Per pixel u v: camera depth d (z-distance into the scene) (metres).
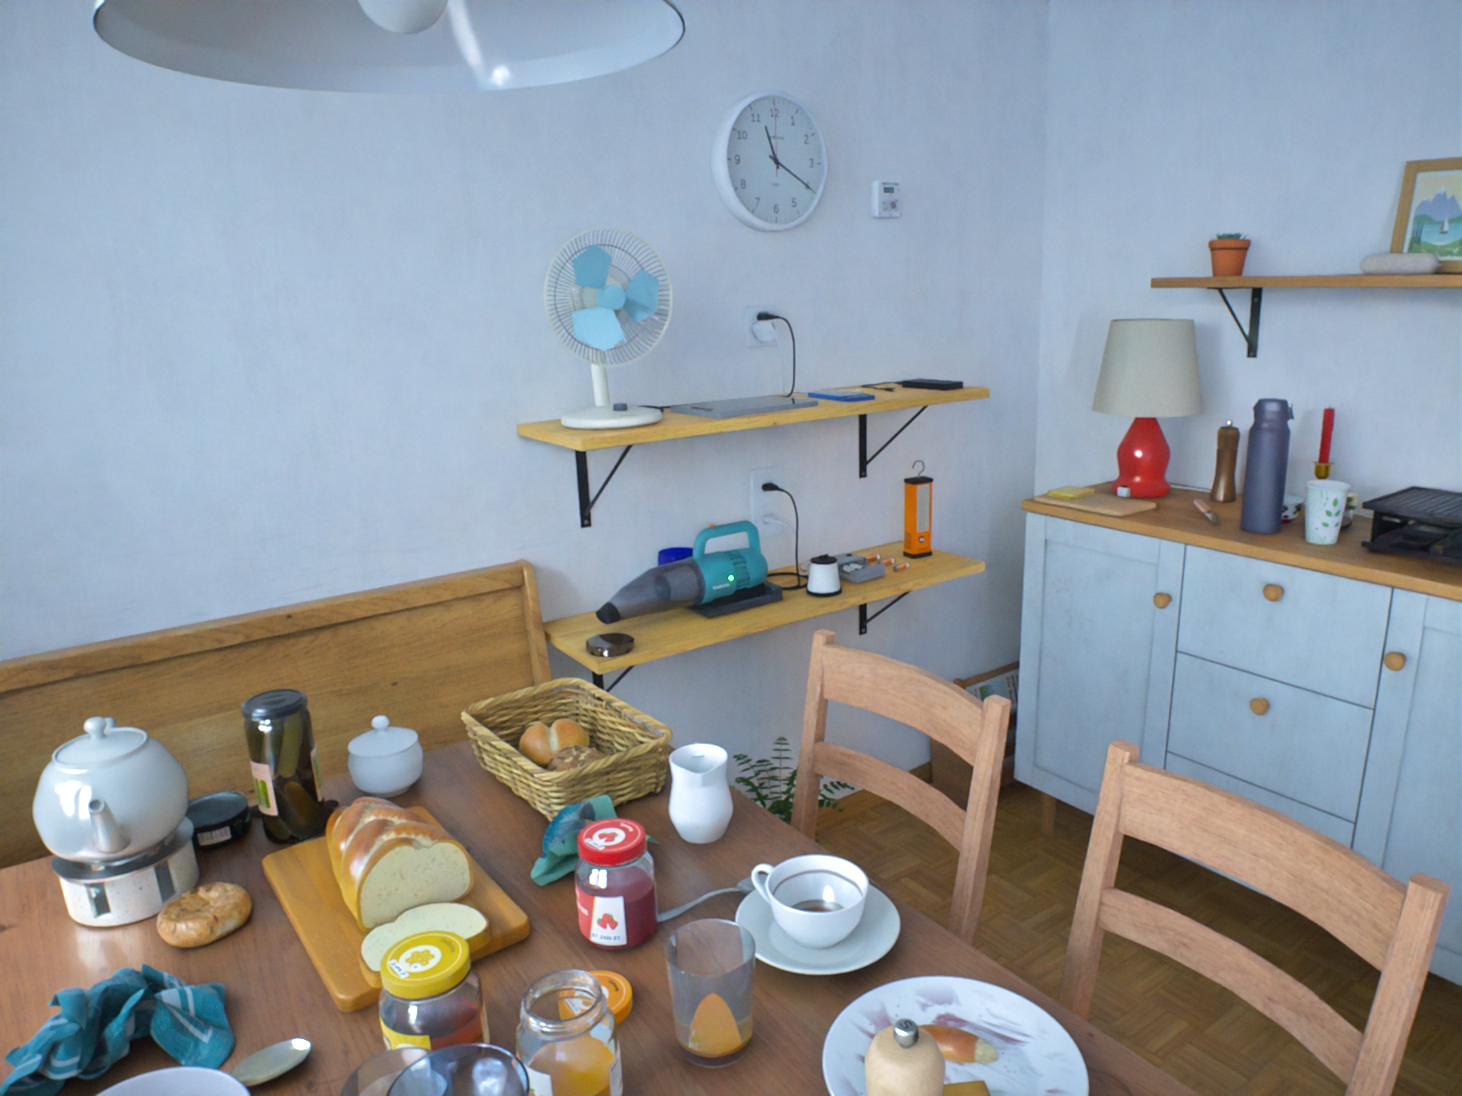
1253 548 1.826
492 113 1.730
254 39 0.698
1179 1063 1.715
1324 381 2.068
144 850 0.994
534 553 1.949
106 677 1.526
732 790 1.233
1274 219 2.091
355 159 1.619
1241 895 2.183
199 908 0.993
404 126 1.651
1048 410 2.687
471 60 0.779
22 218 1.375
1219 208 2.188
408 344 1.731
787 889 0.963
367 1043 0.822
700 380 2.086
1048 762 2.360
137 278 1.475
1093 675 2.206
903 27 2.201
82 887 0.969
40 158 1.372
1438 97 1.785
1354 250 1.968
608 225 1.899
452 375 1.787
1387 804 1.701
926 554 2.344
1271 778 1.881
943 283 2.425
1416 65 1.805
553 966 0.917
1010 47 2.398
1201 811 1.022
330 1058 0.806
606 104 1.846
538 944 0.949
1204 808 1.019
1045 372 2.672
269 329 1.598
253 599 1.667
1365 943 0.864
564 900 1.019
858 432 2.363
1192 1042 1.762
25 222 1.378
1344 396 2.039
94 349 1.462
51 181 1.386
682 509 2.125
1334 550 1.773
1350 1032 0.869
